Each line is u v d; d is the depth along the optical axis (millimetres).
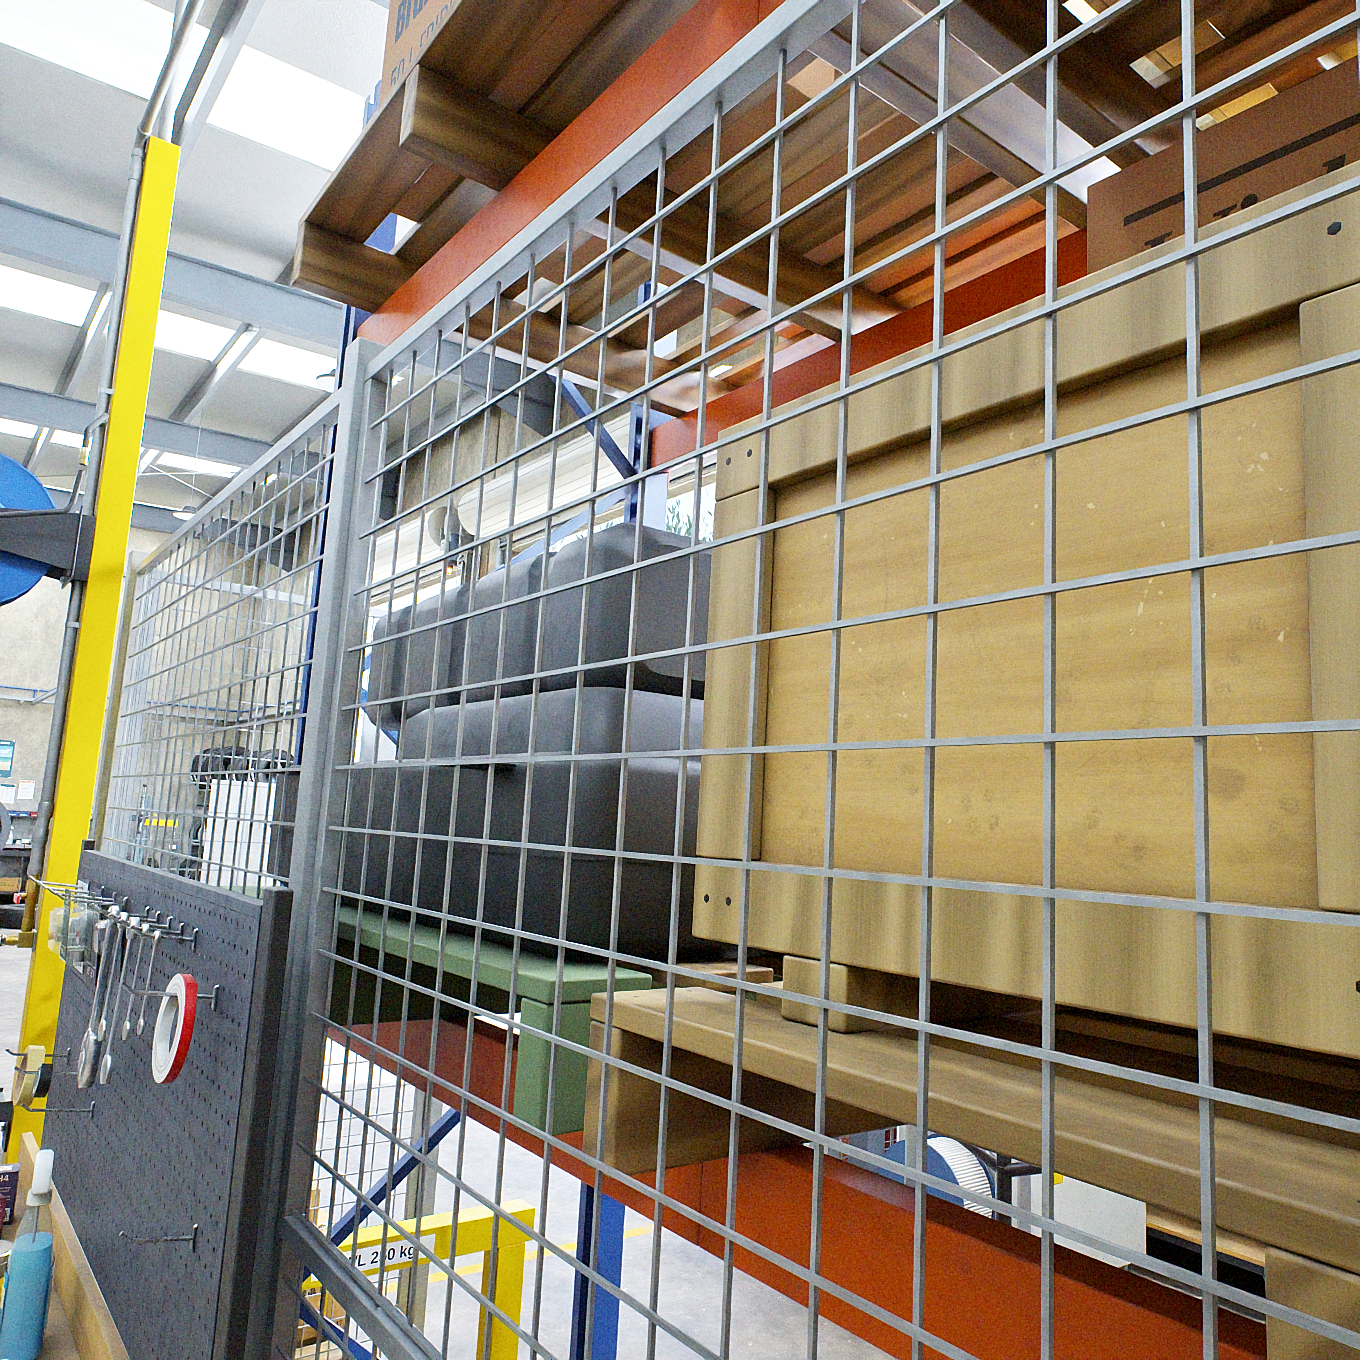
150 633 2706
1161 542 643
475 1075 1387
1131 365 664
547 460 9605
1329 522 550
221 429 13385
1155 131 1551
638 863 1092
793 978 819
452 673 1604
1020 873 691
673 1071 890
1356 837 521
